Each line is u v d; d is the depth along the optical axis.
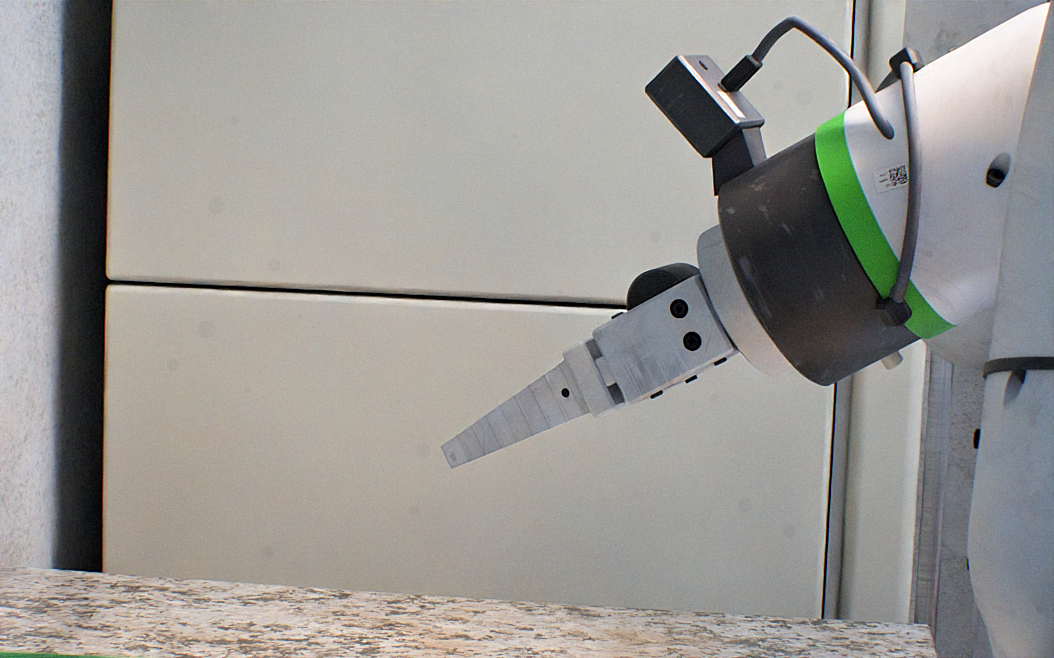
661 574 1.656
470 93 1.632
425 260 1.648
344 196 1.649
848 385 1.639
